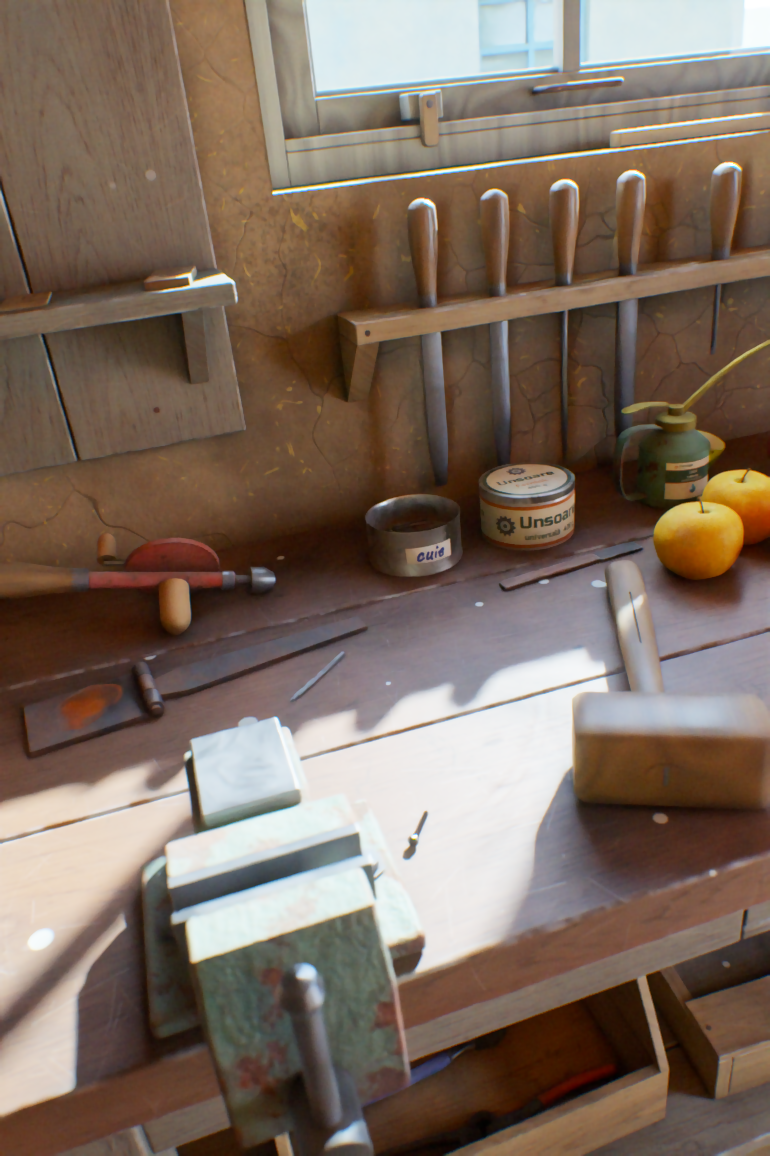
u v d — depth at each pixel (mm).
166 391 882
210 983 342
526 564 862
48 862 555
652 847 515
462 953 462
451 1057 1025
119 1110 430
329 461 990
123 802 600
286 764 492
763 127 1004
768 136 982
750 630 712
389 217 896
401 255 916
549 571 831
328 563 908
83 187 784
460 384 998
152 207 807
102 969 477
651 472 931
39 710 705
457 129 958
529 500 859
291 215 866
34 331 718
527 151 991
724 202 936
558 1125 891
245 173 838
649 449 925
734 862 499
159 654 776
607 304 1011
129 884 531
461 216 918
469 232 927
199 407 899
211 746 514
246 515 988
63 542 938
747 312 1071
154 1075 427
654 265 983
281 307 901
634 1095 917
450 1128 963
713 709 533
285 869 394
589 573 829
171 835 566
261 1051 346
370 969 353
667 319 1043
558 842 526
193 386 888
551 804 555
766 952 1131
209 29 779
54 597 902
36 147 760
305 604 832
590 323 1015
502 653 720
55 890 533
